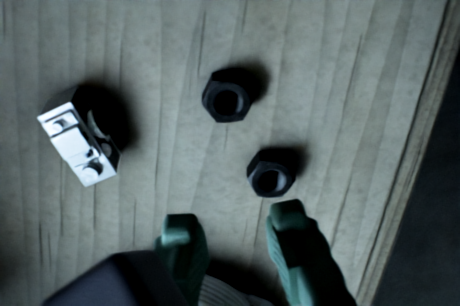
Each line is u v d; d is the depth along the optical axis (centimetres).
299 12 39.9
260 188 44.9
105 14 39.8
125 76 42.2
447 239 163.3
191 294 25.0
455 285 172.5
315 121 44.2
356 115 44.0
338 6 39.7
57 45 40.9
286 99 43.3
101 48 41.1
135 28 40.4
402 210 48.6
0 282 52.1
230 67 41.9
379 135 44.9
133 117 43.9
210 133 44.6
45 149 45.1
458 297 175.1
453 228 161.3
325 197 47.7
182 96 43.0
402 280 170.8
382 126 44.5
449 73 42.5
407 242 163.5
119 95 42.9
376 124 44.4
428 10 39.9
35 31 40.3
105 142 43.1
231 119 41.8
